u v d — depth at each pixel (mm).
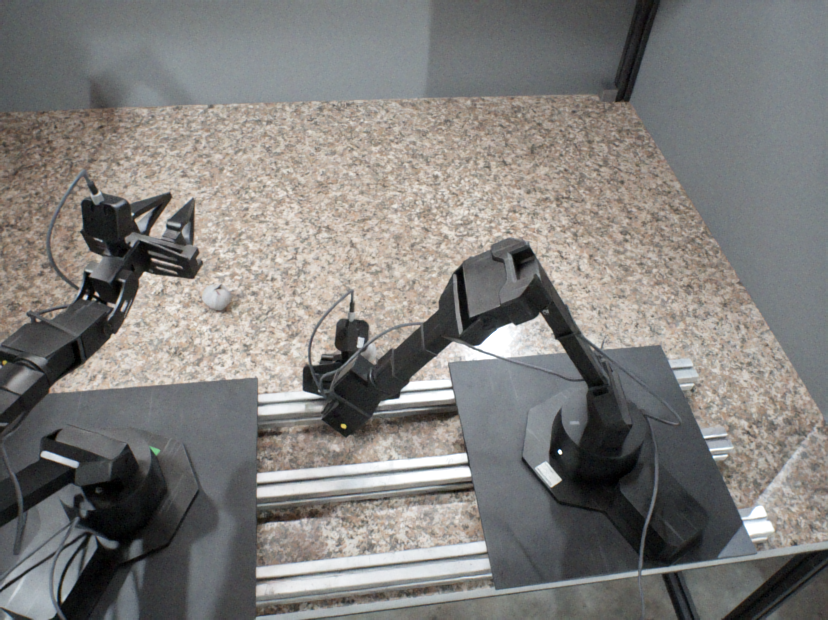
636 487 962
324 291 1312
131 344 1201
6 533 918
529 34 1695
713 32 1428
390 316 1280
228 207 1457
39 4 1472
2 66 1559
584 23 1693
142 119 1653
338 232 1425
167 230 865
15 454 996
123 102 1671
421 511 1027
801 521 1050
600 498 997
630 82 1792
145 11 1518
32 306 1245
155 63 1611
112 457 850
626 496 952
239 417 1062
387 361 880
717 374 1234
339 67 1688
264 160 1572
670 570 1017
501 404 1108
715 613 1852
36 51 1546
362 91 1746
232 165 1553
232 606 875
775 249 1283
